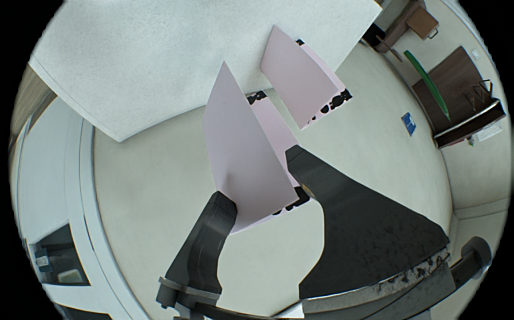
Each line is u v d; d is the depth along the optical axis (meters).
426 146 0.613
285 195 0.076
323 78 0.166
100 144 0.236
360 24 0.209
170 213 0.244
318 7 0.160
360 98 0.489
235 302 0.210
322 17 0.186
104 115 0.165
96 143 0.233
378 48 0.870
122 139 0.252
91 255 0.147
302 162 0.070
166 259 0.212
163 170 0.266
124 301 0.128
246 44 0.213
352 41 0.274
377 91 0.569
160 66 0.170
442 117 0.656
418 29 0.402
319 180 0.054
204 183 0.278
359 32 0.238
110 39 0.075
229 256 0.244
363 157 0.389
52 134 0.166
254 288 0.229
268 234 0.272
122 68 0.125
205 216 0.098
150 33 0.110
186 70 0.208
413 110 0.713
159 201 0.246
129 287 0.157
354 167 0.368
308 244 0.280
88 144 0.215
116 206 0.213
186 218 0.249
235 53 0.224
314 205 0.310
